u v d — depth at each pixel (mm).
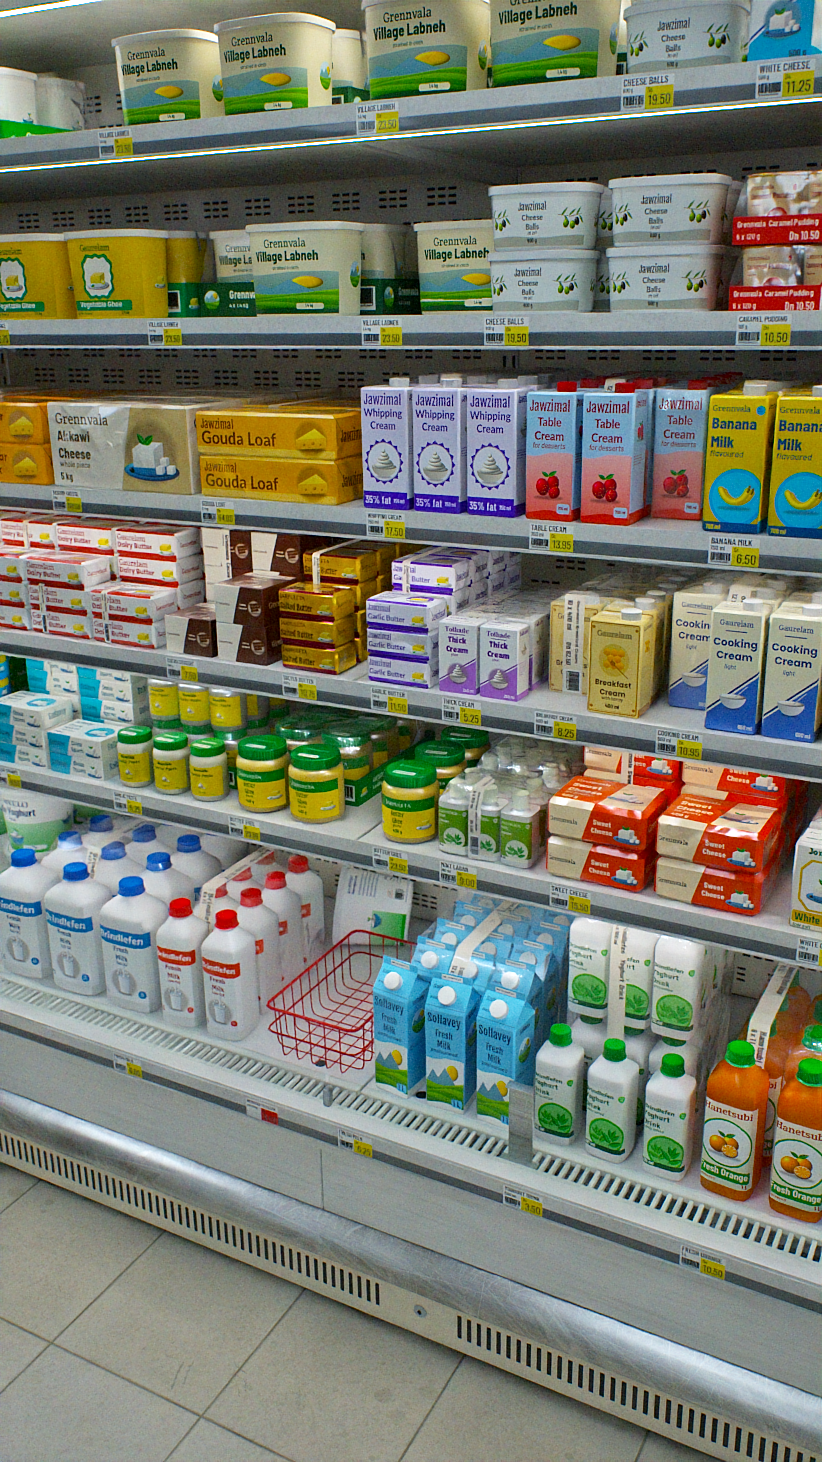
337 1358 1964
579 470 1636
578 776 1856
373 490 1770
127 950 2289
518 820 1817
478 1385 1911
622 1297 1786
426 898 2646
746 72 1369
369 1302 2000
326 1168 2001
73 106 2199
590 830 1762
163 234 1911
